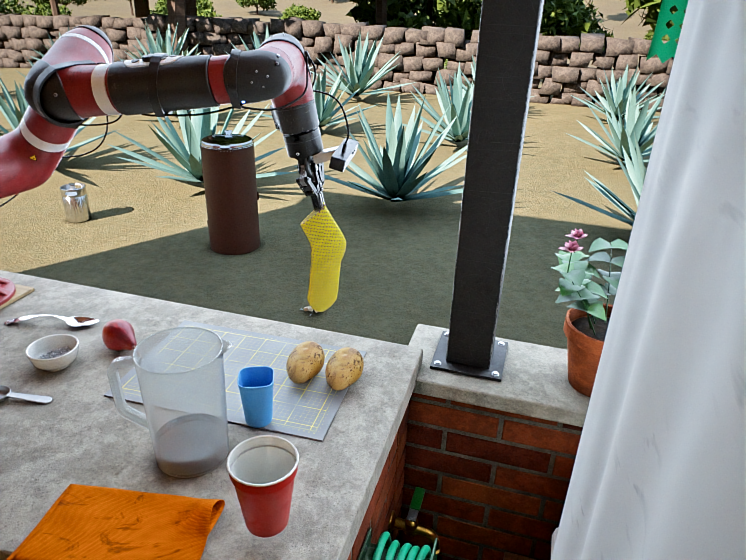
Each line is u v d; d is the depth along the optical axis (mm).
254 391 1044
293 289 3528
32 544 862
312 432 1088
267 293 3475
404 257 3978
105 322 1415
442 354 1391
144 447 1047
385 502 1315
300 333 1395
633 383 434
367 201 4957
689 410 318
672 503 303
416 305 3395
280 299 3414
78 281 3543
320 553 864
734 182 303
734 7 348
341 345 1355
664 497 330
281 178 5455
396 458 1367
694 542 264
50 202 4729
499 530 1507
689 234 354
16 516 908
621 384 531
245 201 3814
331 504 945
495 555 1543
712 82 371
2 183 1341
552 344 3067
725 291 294
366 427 1110
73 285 1577
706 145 346
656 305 404
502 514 1477
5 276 1612
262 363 1278
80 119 1098
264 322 1435
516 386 1302
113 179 5294
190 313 1464
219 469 1005
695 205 350
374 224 4497
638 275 512
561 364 1382
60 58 1084
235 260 3864
